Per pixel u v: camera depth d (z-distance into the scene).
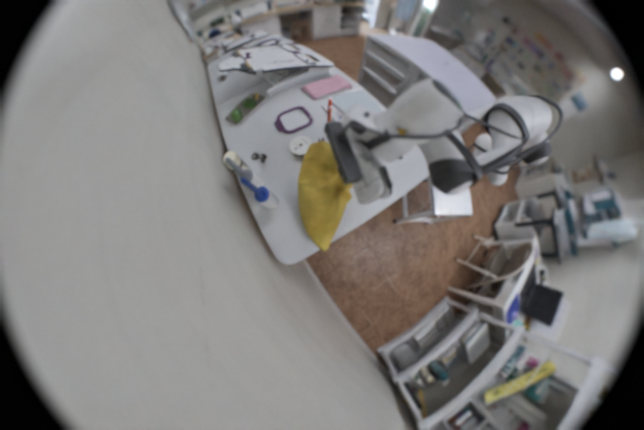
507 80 0.896
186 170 0.287
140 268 0.090
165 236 0.157
